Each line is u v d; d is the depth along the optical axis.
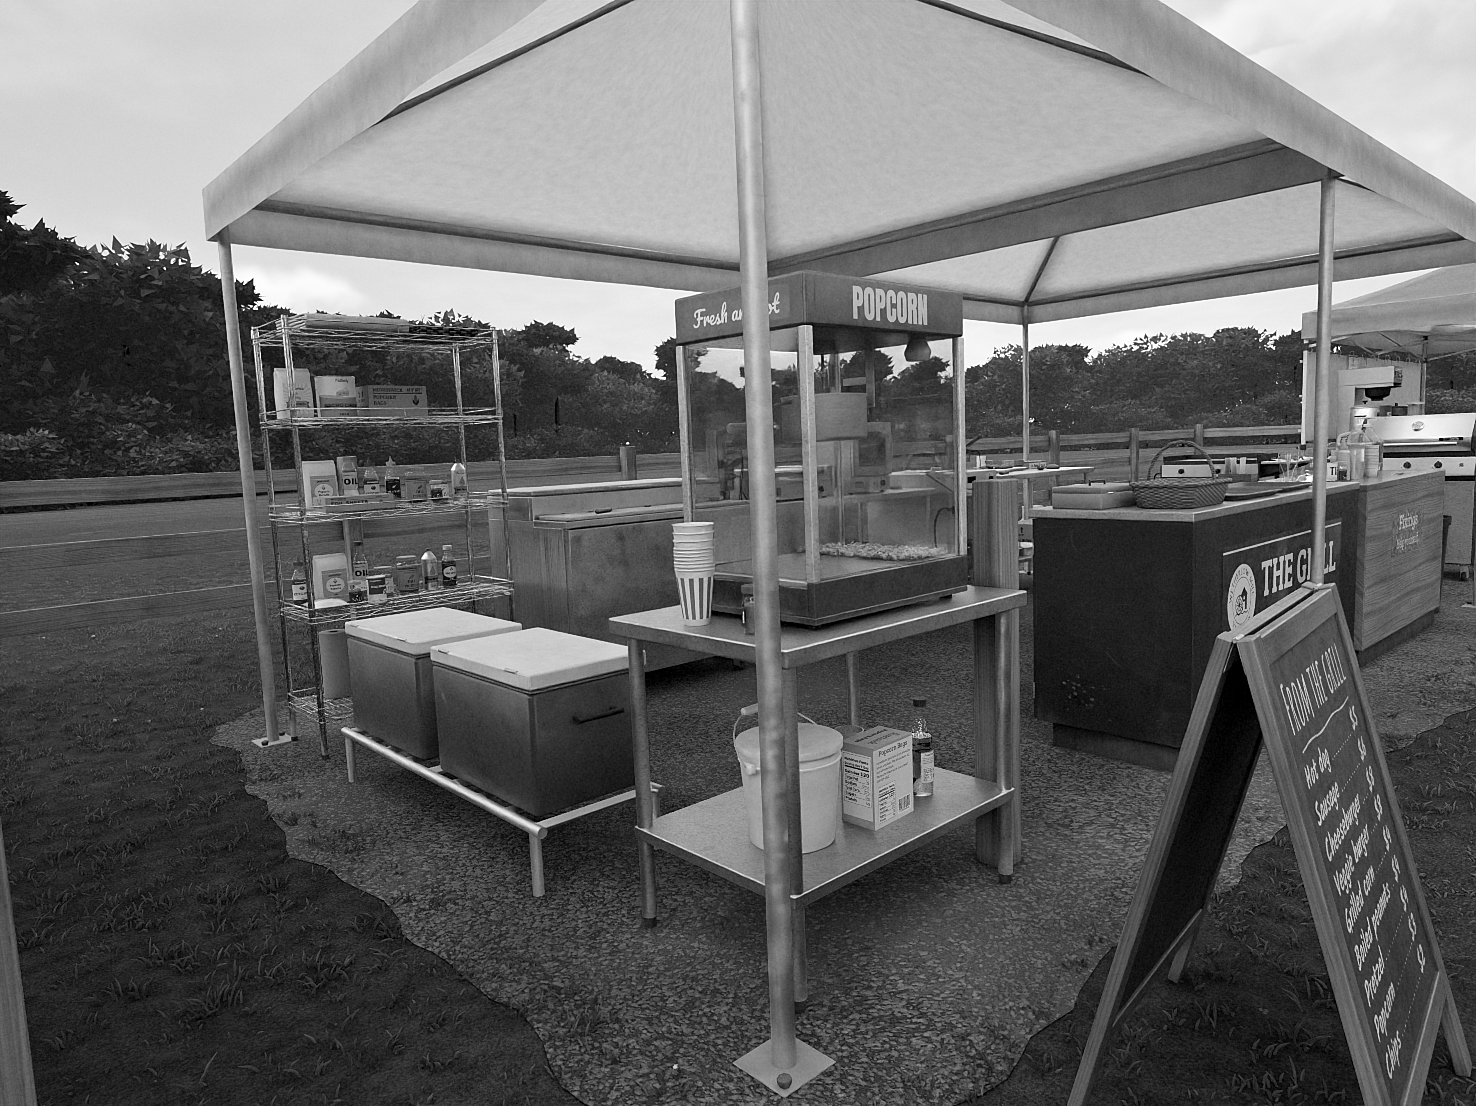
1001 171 4.335
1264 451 15.159
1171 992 1.993
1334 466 4.250
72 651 6.339
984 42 3.711
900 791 2.305
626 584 4.350
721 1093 1.734
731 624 2.125
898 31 3.788
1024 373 7.945
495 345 4.185
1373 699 4.012
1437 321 8.324
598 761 2.664
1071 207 4.347
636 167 4.525
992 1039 1.857
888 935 2.261
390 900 2.550
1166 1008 1.939
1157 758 3.295
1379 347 10.852
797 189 4.966
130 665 5.814
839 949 2.208
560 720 2.572
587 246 4.980
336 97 2.750
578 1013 1.978
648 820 2.313
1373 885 1.539
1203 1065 1.762
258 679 5.281
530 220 4.665
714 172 4.815
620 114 4.171
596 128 4.194
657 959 2.198
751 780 2.141
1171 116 3.763
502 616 4.642
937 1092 1.713
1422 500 5.065
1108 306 7.431
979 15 3.594
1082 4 2.232
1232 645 1.363
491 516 4.616
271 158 3.200
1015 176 4.347
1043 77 3.767
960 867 2.603
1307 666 1.541
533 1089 1.772
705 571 2.101
